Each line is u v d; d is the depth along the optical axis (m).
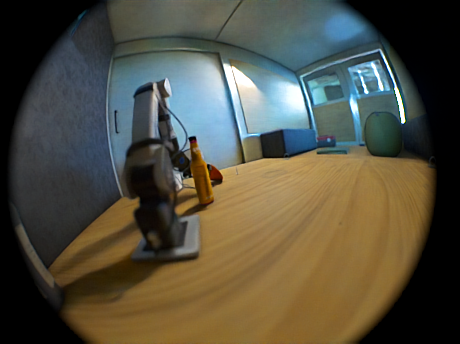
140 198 0.184
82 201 0.307
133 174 0.179
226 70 1.042
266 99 1.305
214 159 1.145
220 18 0.560
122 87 0.675
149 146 0.193
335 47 0.627
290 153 1.080
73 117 0.255
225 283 0.116
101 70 0.408
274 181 0.474
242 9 0.436
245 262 0.144
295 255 0.129
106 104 0.612
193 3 0.327
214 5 0.382
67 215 0.196
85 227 0.278
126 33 0.402
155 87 0.221
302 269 0.103
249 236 0.200
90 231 0.258
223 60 1.009
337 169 0.410
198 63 0.941
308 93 1.663
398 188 0.101
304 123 1.757
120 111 0.717
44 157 0.113
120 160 0.778
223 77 1.085
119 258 0.159
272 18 0.511
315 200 0.248
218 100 1.095
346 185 0.255
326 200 0.229
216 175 0.629
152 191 0.181
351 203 0.175
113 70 0.579
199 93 1.003
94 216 0.367
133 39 0.522
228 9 0.441
